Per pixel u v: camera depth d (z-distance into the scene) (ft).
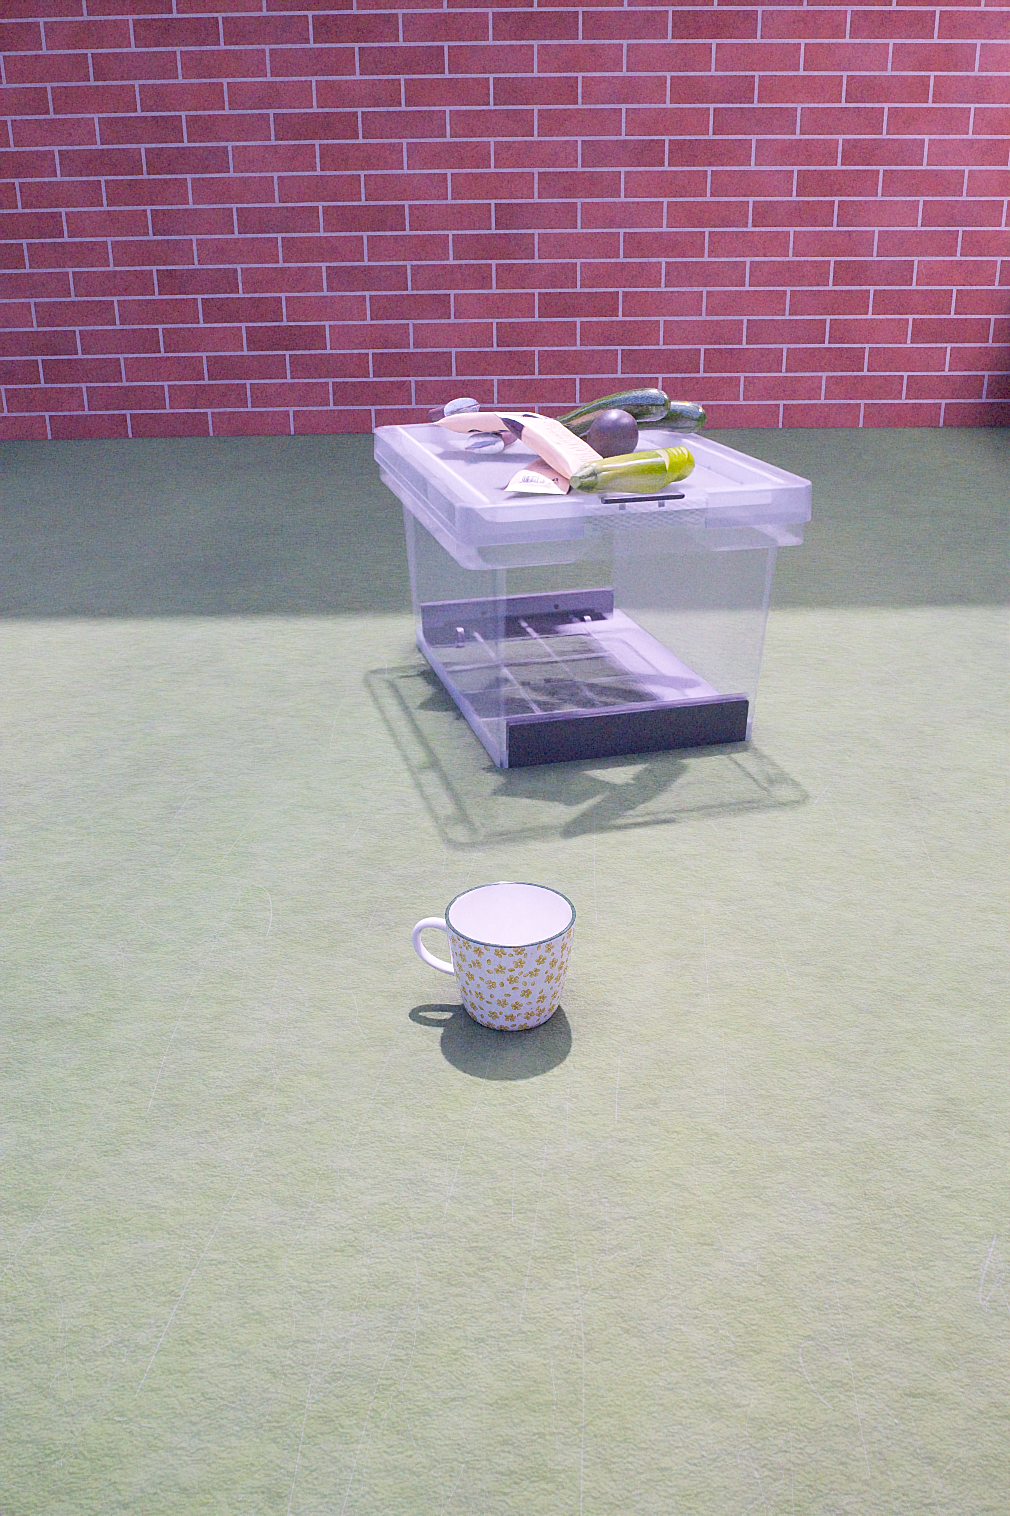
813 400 11.968
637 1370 2.392
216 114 11.012
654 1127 3.026
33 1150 2.971
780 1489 2.160
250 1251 2.679
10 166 11.142
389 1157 2.942
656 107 11.031
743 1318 2.501
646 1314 2.514
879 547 7.950
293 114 11.021
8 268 11.456
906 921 3.867
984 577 7.310
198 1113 3.091
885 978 3.587
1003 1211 2.753
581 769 4.924
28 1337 2.473
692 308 11.654
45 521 8.891
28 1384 2.372
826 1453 2.222
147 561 7.852
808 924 3.860
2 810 4.651
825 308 11.663
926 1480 2.169
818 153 11.178
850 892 4.033
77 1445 2.252
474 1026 3.407
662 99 11.008
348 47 10.832
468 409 5.820
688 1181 2.857
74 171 11.165
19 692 5.775
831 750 5.062
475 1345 2.450
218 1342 2.461
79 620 6.760
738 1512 2.123
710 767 4.926
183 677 5.928
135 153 11.119
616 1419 2.294
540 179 11.238
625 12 10.754
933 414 12.024
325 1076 3.218
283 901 4.025
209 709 5.551
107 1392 2.356
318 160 11.160
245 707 5.567
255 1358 2.426
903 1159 2.910
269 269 11.490
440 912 3.953
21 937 3.842
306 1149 2.969
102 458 11.063
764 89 10.984
